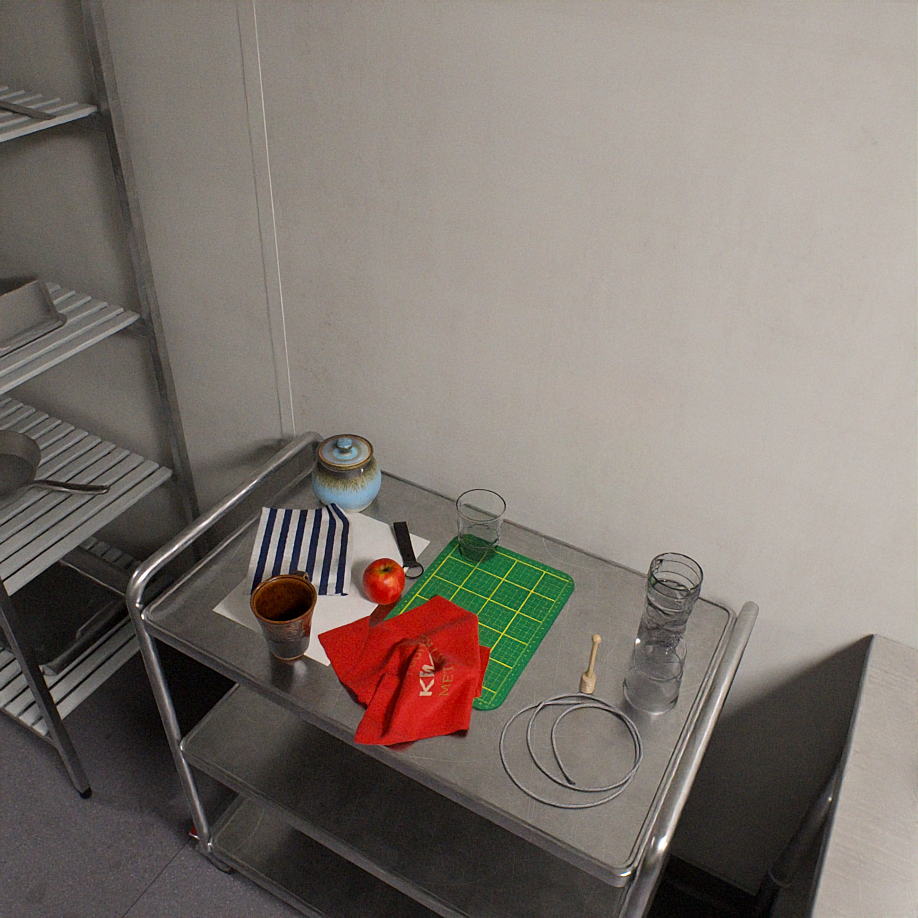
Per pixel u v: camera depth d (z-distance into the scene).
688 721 1.135
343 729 1.112
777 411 1.135
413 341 1.393
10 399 2.125
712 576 1.341
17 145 1.633
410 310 1.361
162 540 2.183
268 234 1.425
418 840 1.344
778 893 1.552
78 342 1.574
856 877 0.943
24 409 2.083
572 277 1.183
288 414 1.652
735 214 1.024
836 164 0.938
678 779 1.005
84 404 2.020
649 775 1.073
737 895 1.755
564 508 1.422
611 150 1.059
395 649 1.190
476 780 1.059
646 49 0.974
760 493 1.216
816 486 1.165
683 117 0.994
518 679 1.185
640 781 1.066
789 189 0.978
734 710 1.475
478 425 1.420
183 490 1.894
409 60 1.129
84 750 2.032
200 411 1.796
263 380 1.637
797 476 1.171
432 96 1.141
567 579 1.340
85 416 2.047
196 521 1.330
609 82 1.015
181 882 1.791
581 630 1.261
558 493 1.411
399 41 1.122
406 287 1.340
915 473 1.083
